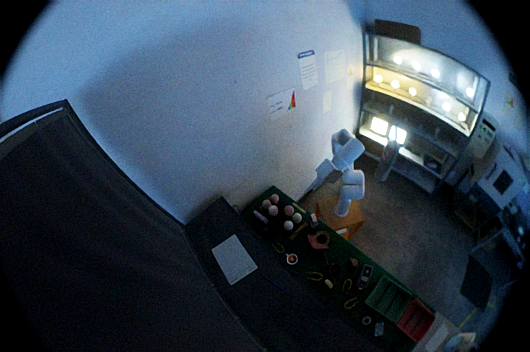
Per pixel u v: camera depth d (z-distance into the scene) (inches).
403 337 13.41
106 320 3.76
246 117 34.03
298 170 61.02
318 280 31.02
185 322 10.16
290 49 29.84
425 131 45.64
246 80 28.79
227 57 23.53
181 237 28.32
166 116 23.13
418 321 13.95
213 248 29.08
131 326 5.09
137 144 21.96
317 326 16.29
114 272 7.53
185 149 28.85
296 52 31.28
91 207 9.40
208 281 22.68
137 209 18.71
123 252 10.58
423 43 24.48
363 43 40.93
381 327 18.18
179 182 31.54
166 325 7.93
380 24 29.16
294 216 38.60
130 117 18.92
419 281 35.93
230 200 44.95
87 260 5.69
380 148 74.01
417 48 28.80
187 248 26.76
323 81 43.31
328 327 15.68
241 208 50.18
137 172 24.19
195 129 28.08
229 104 29.71
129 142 20.77
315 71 38.70
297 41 29.33
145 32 12.45
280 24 24.14
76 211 7.16
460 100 19.99
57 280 2.31
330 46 36.18
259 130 38.46
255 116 35.40
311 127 52.02
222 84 26.33
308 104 44.76
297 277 22.40
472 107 15.90
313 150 60.90
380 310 21.08
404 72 36.97
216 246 29.24
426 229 47.98
